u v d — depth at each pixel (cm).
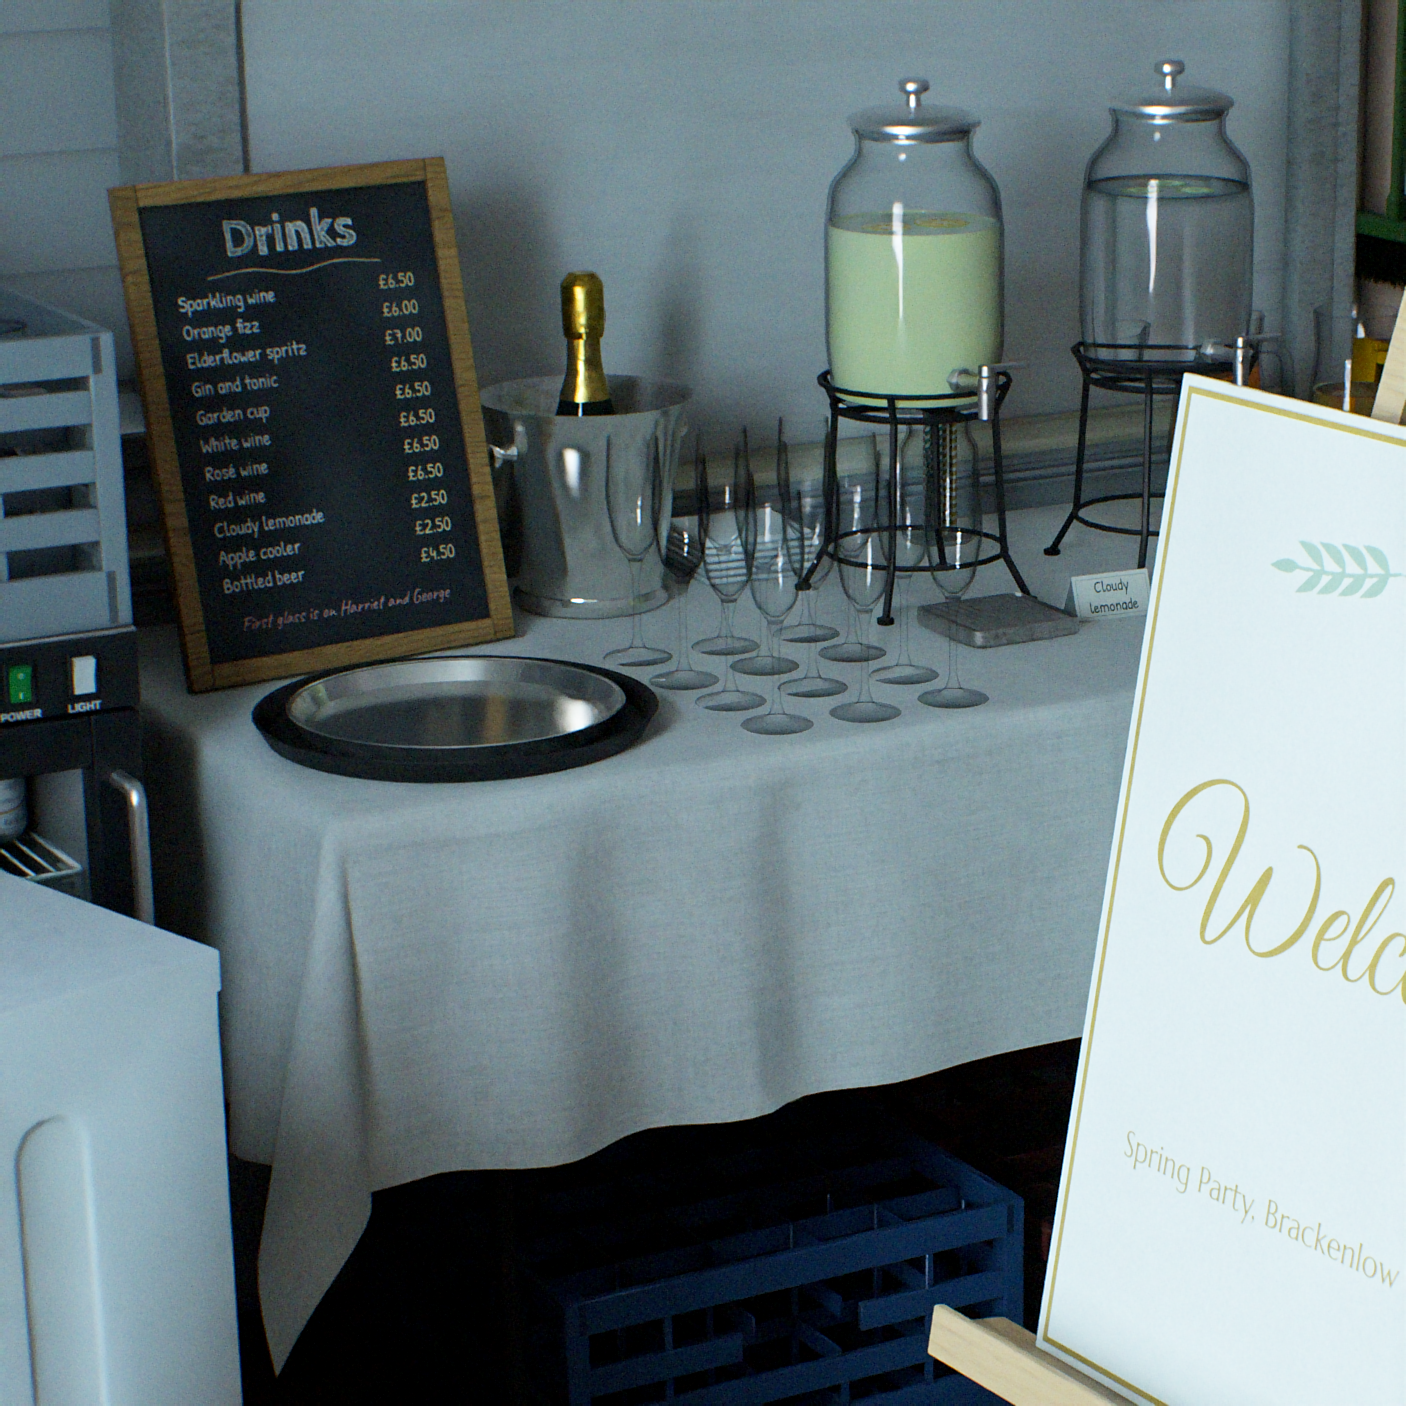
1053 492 454.6
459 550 387.3
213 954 267.4
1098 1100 238.8
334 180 377.5
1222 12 449.4
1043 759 369.3
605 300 418.7
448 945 341.5
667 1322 378.3
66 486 345.0
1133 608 400.3
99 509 336.0
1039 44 438.0
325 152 398.2
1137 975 235.7
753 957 355.9
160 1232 269.1
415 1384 407.5
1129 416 455.5
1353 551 220.2
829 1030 363.7
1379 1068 219.1
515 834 341.5
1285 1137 225.4
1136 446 456.4
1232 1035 228.9
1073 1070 456.9
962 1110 440.6
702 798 350.5
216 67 388.4
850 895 361.1
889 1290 421.9
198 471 370.8
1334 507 221.4
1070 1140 241.0
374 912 336.6
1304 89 454.4
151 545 396.7
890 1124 415.7
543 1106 346.4
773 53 421.3
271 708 361.8
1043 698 370.9
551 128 410.3
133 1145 265.9
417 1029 341.5
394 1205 415.7
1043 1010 375.9
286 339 375.7
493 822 340.6
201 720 363.0
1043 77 439.4
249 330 373.4
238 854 347.7
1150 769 234.5
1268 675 226.0
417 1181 400.4
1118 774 373.6
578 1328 372.9
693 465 428.4
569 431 390.0
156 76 388.8
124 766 342.6
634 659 383.8
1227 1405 229.7
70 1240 264.1
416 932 339.4
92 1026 261.3
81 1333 266.4
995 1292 397.9
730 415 430.1
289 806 339.9
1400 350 218.9
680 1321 398.6
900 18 428.2
